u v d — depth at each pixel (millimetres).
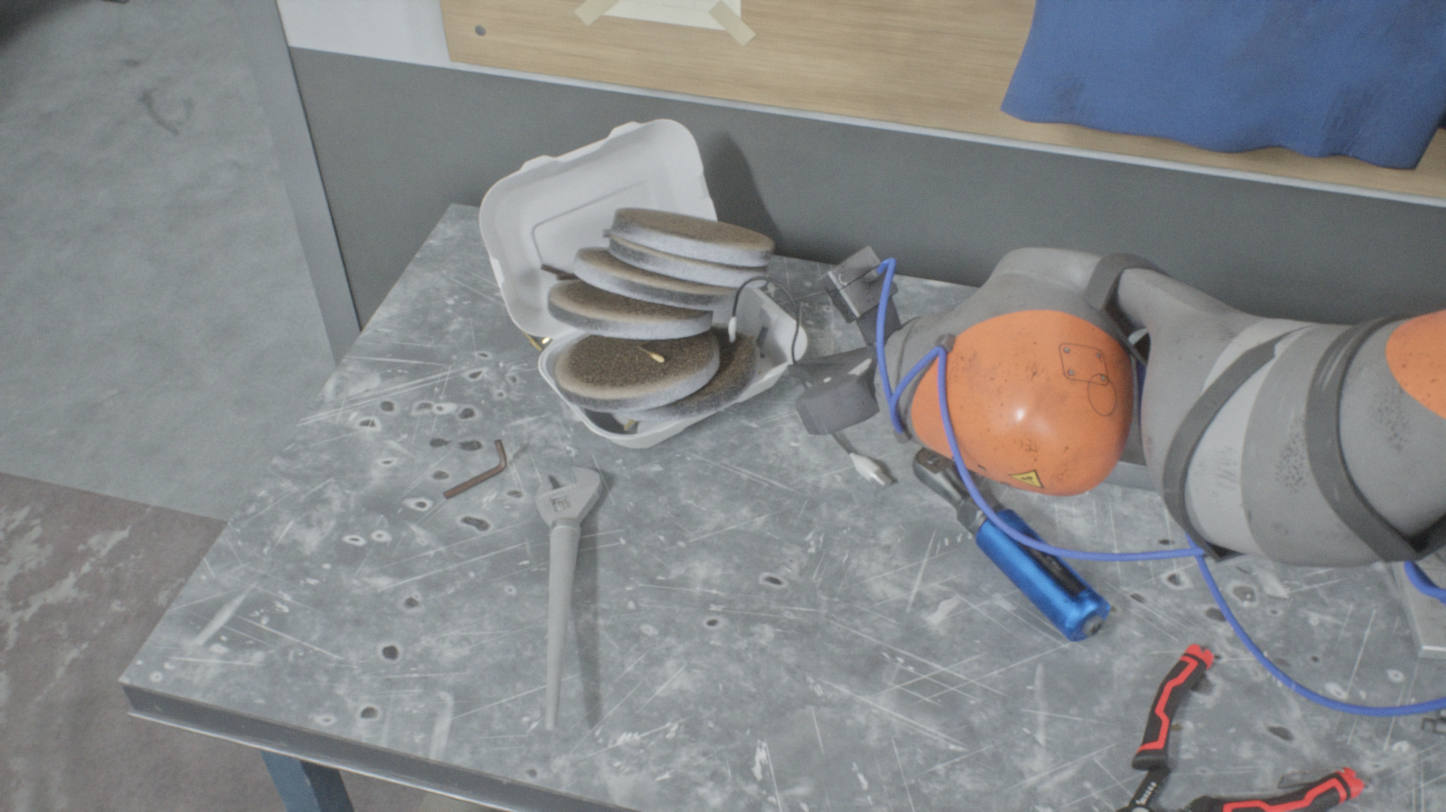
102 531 2288
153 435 2448
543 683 1052
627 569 1131
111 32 3481
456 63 1408
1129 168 1281
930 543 1146
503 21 1334
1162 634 1077
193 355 2600
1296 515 717
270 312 2687
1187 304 817
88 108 3226
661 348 1224
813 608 1100
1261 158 1217
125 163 3061
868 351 1105
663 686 1049
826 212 1410
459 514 1176
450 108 1450
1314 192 1247
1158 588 1110
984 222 1366
